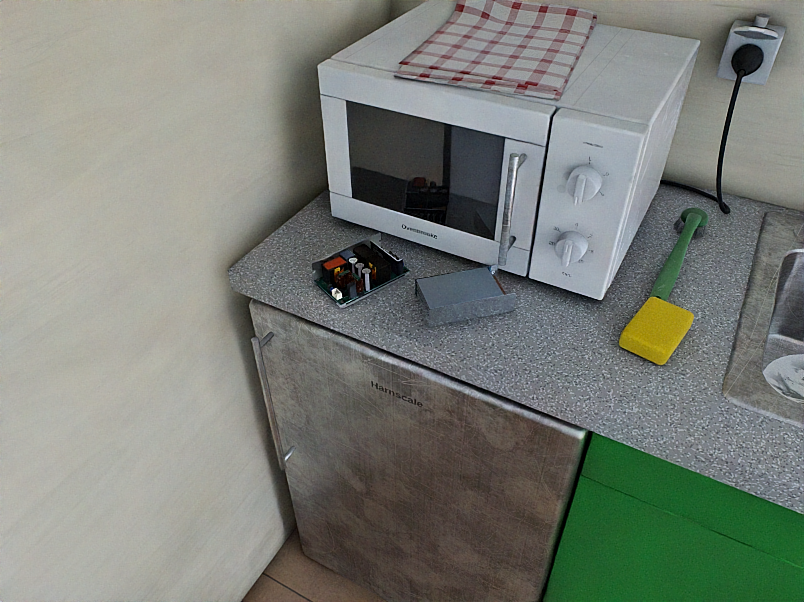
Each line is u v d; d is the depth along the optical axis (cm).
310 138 116.5
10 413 79.1
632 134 75.1
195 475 118.2
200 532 125.9
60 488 90.2
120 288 88.2
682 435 75.3
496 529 105.3
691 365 83.7
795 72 99.5
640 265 99.7
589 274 89.4
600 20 108.9
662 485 86.0
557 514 94.9
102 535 101.0
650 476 86.1
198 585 131.6
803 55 97.7
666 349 81.9
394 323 90.1
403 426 100.9
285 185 114.3
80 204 78.4
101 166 79.3
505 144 83.9
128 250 87.3
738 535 84.5
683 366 83.6
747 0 97.1
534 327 89.3
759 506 79.8
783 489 71.2
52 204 75.1
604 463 89.1
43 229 75.1
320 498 131.3
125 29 76.2
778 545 82.1
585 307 92.4
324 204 113.4
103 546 102.0
